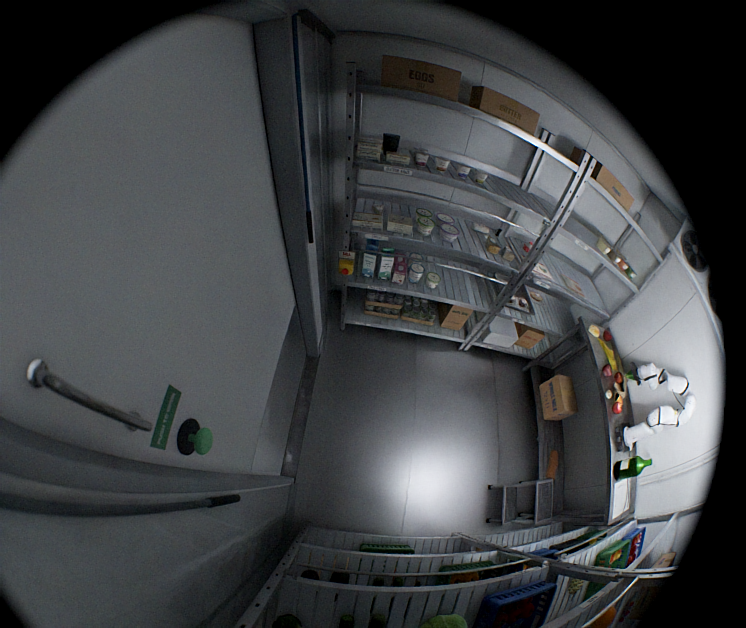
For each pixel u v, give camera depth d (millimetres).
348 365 1811
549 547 729
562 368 1530
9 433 68
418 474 1487
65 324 168
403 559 826
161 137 185
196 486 384
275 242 820
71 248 143
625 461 537
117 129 101
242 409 802
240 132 365
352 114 518
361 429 1621
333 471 1513
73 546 106
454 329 1745
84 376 212
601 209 560
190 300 436
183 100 161
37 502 73
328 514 1401
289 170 595
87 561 118
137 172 187
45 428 144
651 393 513
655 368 441
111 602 122
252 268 690
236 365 713
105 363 250
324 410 1678
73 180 94
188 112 193
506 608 376
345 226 1050
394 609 466
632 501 473
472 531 1293
